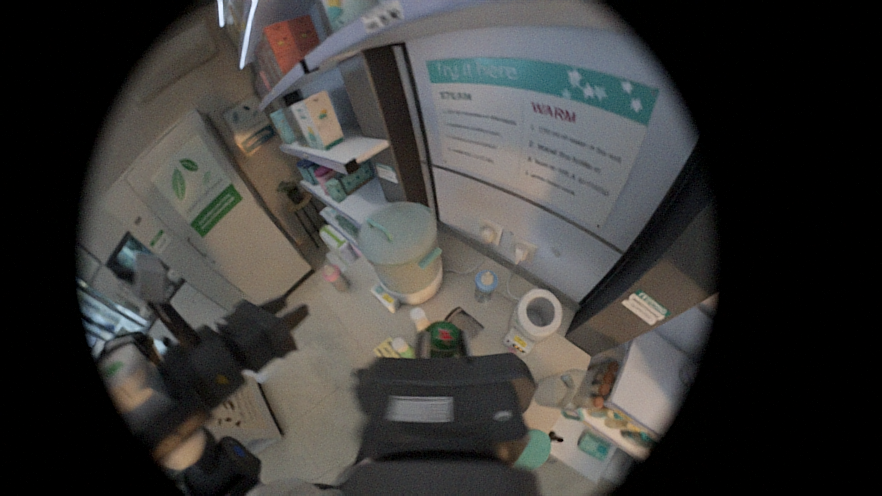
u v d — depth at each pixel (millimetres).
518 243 546
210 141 859
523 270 598
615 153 193
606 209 266
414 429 70
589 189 279
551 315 435
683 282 116
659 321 171
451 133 470
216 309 1587
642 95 101
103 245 632
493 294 623
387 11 114
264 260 1593
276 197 1988
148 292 73
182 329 115
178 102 782
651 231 196
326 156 567
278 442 1034
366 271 809
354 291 764
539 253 510
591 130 208
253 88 1210
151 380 72
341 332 1621
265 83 541
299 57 385
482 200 567
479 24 184
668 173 126
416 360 121
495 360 107
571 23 98
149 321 1038
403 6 102
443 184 653
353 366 1415
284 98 853
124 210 542
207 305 1491
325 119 535
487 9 107
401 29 187
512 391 81
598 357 451
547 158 320
